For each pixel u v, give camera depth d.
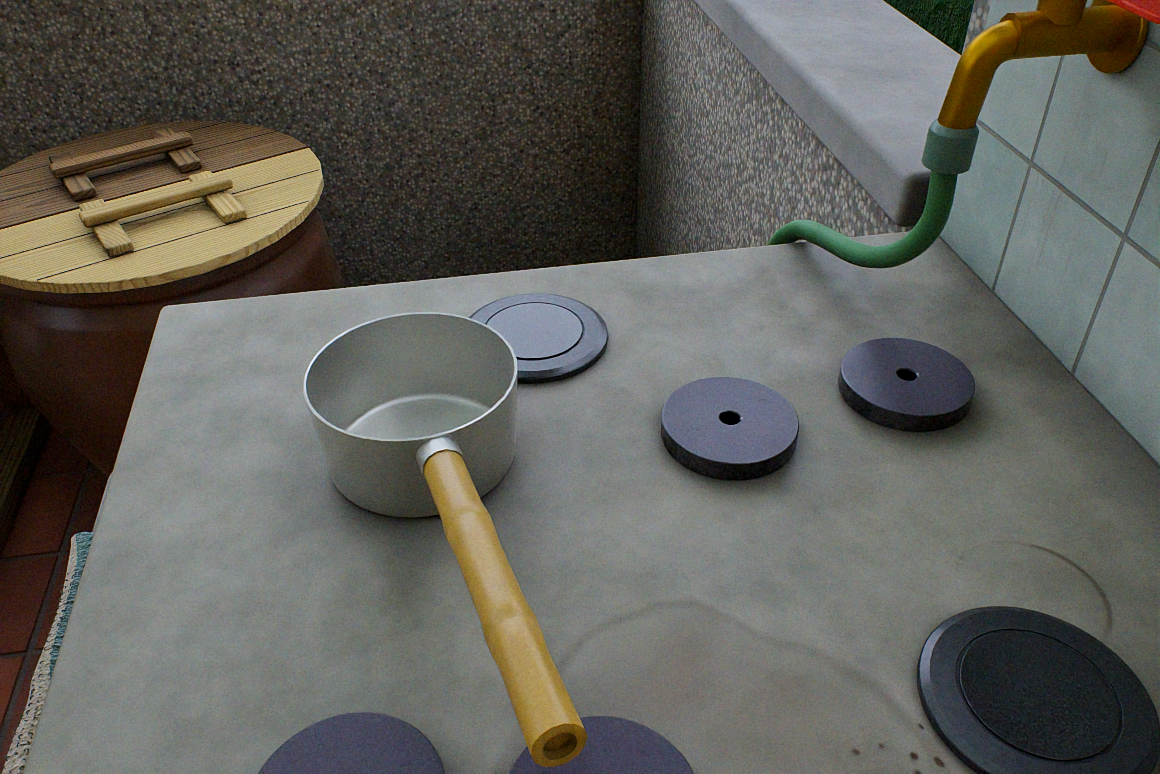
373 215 1.816
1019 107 0.640
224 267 1.259
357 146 1.730
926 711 0.426
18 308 1.276
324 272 1.442
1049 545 0.505
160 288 1.228
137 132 1.546
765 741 0.418
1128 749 0.405
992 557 0.499
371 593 0.485
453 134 1.747
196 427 0.589
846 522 0.520
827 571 0.493
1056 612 0.471
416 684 0.443
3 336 1.333
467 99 1.712
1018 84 0.638
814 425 0.583
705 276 0.718
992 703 0.422
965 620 0.459
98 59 1.568
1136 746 0.406
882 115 0.875
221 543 0.513
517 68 1.694
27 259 1.234
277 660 0.454
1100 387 0.592
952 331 0.659
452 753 0.415
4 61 1.545
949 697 0.426
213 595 0.485
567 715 0.336
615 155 1.826
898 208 0.801
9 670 1.405
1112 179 0.561
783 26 1.073
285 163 1.448
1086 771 0.398
